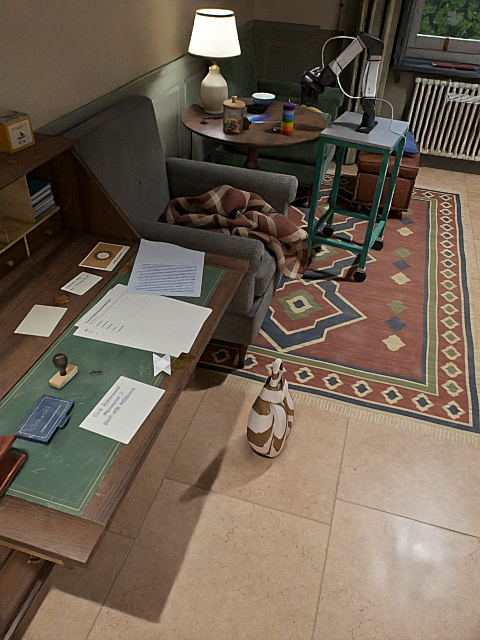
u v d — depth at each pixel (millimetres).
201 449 1964
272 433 1817
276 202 2432
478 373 2366
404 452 1997
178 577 1581
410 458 1976
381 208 3700
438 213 3679
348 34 3879
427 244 3310
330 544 1688
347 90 3997
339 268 3030
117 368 1208
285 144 2548
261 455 1955
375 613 1525
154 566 1604
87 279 1491
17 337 1278
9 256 1483
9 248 1476
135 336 1301
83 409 1105
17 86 1720
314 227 2986
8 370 1186
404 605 1547
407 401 2205
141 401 1129
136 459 1011
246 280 1979
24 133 1451
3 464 965
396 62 3808
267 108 2899
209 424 2062
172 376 1197
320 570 1618
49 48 1835
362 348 2467
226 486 1841
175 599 1530
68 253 1599
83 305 1393
